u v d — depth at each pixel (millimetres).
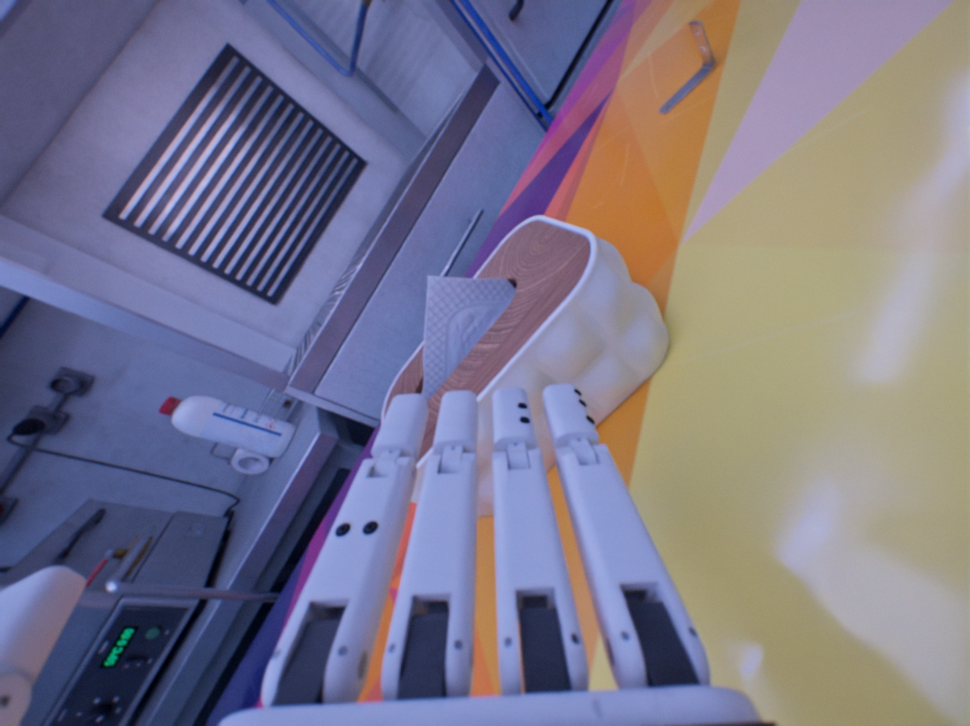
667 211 265
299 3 906
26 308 808
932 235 138
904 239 144
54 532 578
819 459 132
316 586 62
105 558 580
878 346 134
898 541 109
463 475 85
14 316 801
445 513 75
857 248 156
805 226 179
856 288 149
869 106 183
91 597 518
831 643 109
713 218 228
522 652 52
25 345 818
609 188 349
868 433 125
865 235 156
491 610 214
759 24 289
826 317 152
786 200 194
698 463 164
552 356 171
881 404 126
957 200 137
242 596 528
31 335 820
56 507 898
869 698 99
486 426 184
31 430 793
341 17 880
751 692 117
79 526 610
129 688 557
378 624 64
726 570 137
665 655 51
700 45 303
